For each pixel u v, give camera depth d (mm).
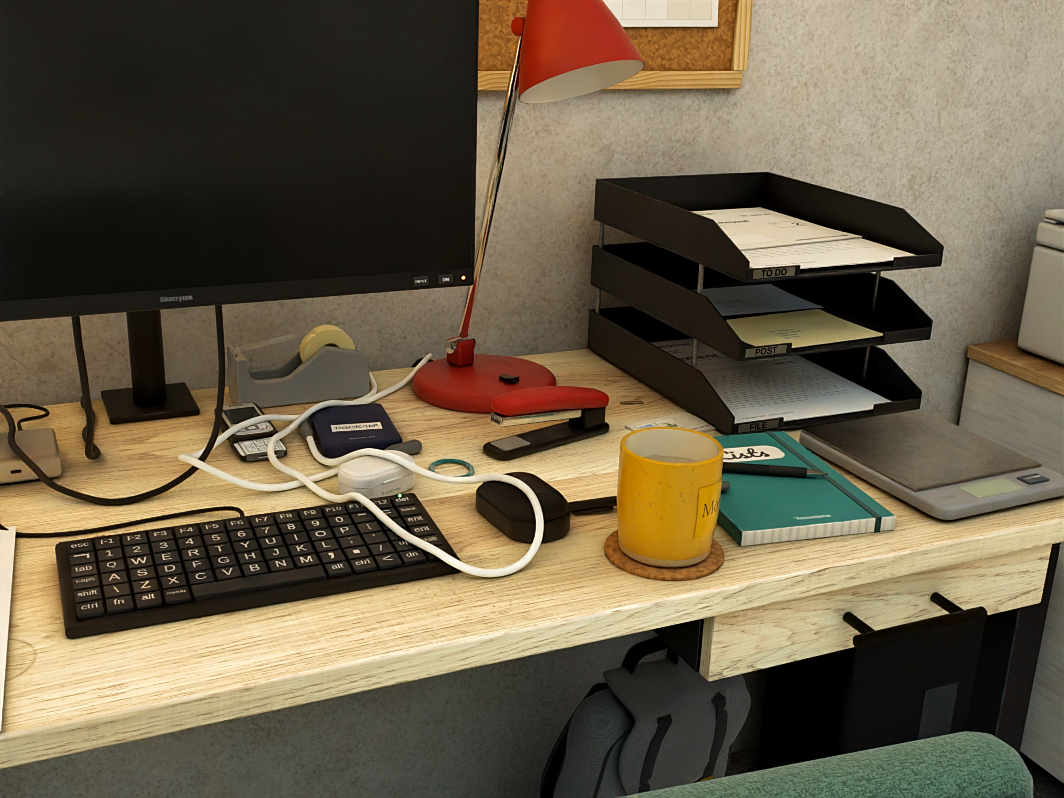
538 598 919
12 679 794
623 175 1530
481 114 1426
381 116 1031
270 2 965
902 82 1665
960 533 1053
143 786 1523
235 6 955
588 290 1563
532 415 1191
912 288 1791
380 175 1047
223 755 1557
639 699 1453
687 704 1462
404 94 1034
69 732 755
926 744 494
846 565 993
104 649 832
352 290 1071
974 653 1702
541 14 1135
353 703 1614
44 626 858
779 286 1510
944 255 1797
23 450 1093
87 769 1483
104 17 918
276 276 1038
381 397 1332
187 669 812
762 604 968
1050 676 1786
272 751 1585
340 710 1609
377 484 1066
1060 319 1748
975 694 1235
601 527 1041
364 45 1006
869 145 1676
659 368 1364
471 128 1068
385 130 1037
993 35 1704
